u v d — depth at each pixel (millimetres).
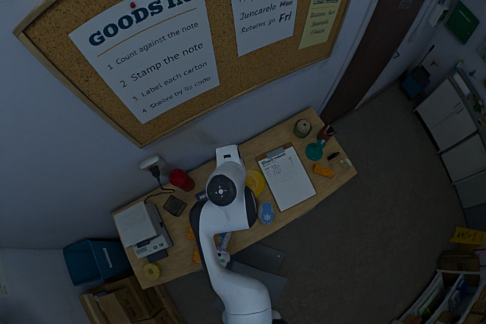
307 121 997
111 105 424
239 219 458
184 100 548
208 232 485
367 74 1184
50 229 827
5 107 242
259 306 337
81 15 216
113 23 263
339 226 1582
